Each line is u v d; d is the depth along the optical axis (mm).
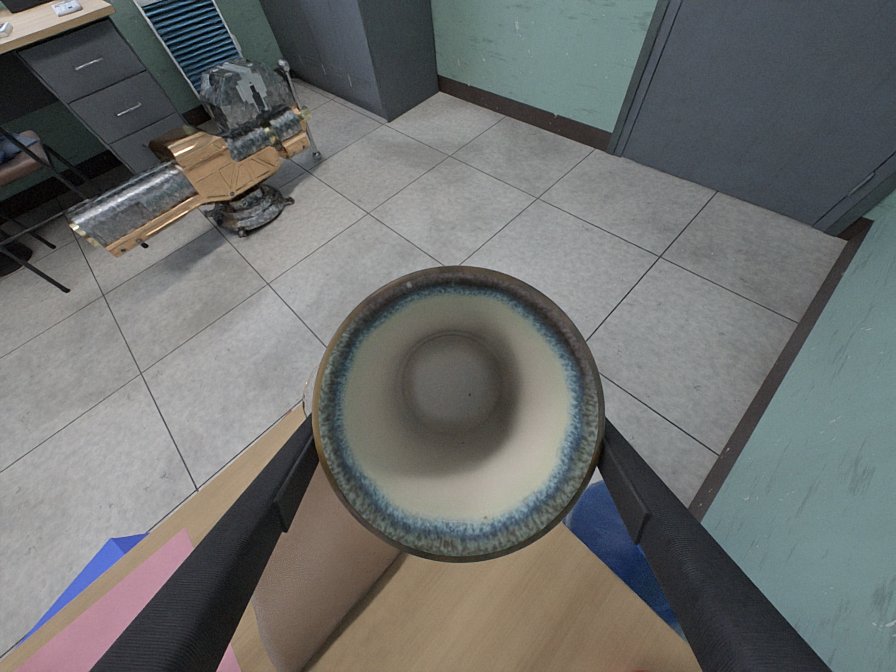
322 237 1606
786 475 648
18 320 1548
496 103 1972
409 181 1757
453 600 280
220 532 67
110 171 2176
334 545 297
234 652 279
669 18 1209
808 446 653
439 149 1878
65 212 1209
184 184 1400
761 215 1369
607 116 1578
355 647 272
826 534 488
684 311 1183
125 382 1299
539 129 1868
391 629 275
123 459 1136
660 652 250
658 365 1093
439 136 1947
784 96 1134
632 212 1459
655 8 1214
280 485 78
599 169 1633
